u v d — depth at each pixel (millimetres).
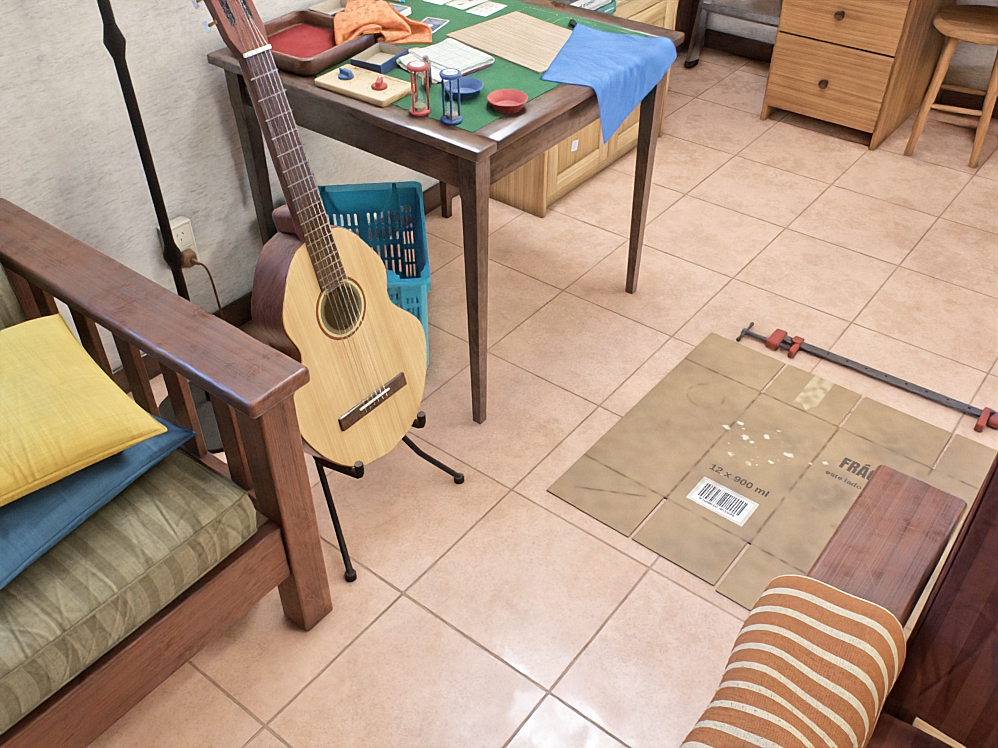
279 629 1792
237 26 1472
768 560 1917
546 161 2862
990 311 2594
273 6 2225
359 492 2065
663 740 1620
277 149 1553
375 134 1938
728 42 4035
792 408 2277
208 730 1634
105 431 1334
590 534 1974
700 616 1816
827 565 1149
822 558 1158
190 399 1656
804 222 2964
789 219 2978
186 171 2211
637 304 2619
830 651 1031
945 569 1076
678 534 1969
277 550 1616
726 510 2022
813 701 990
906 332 2520
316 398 1717
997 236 2897
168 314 1548
